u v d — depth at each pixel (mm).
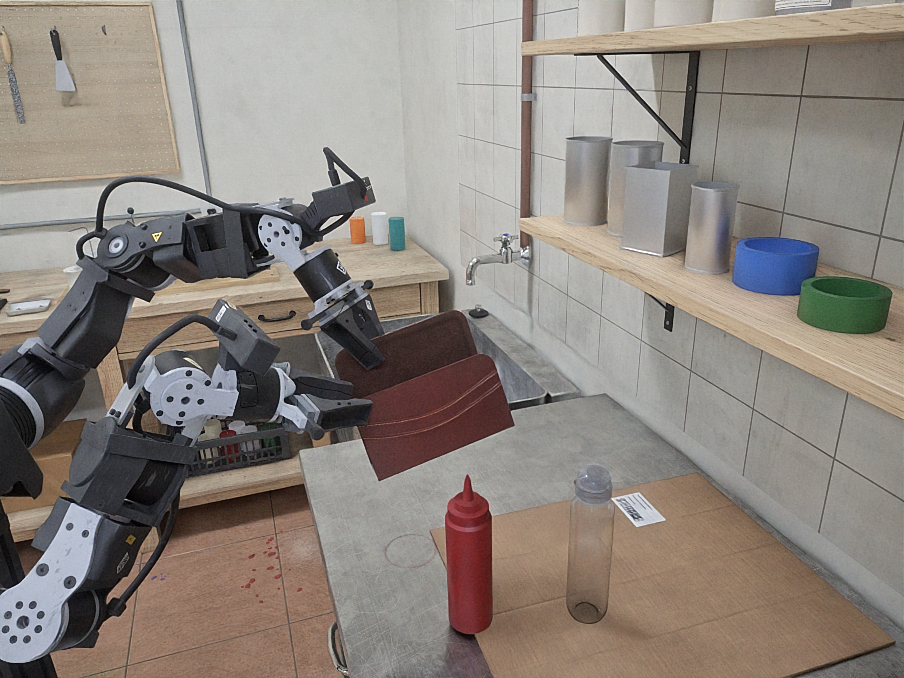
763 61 913
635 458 1181
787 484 981
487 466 1170
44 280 2323
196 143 2516
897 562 824
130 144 2430
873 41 740
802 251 781
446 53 2124
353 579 918
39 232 2449
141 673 1876
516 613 847
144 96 2393
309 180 2693
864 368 569
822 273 822
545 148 1558
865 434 842
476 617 806
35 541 554
